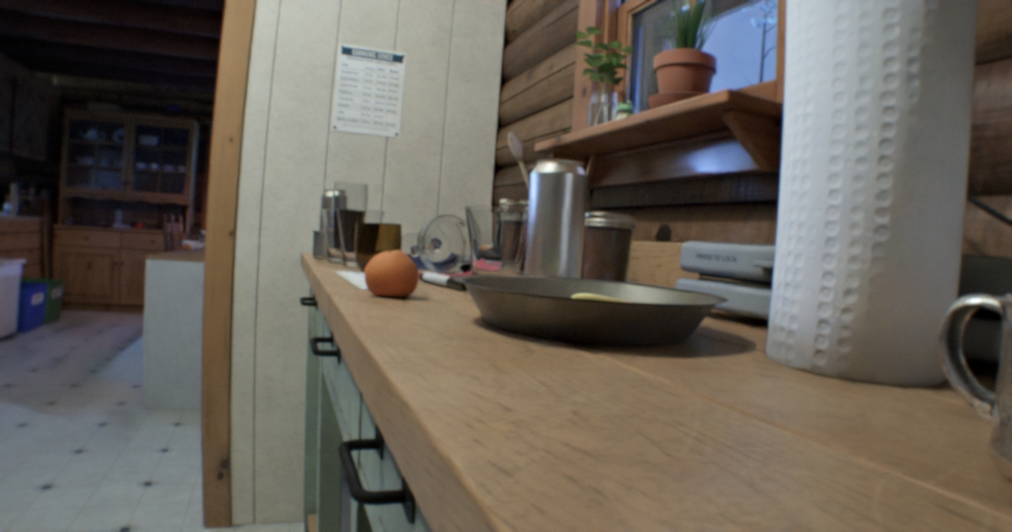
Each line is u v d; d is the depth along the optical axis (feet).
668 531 0.462
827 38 1.138
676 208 3.517
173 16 11.336
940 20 1.031
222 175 5.308
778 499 0.530
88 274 16.805
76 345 12.459
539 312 1.368
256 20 5.348
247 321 5.539
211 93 19.090
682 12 2.995
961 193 1.078
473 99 6.239
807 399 0.939
